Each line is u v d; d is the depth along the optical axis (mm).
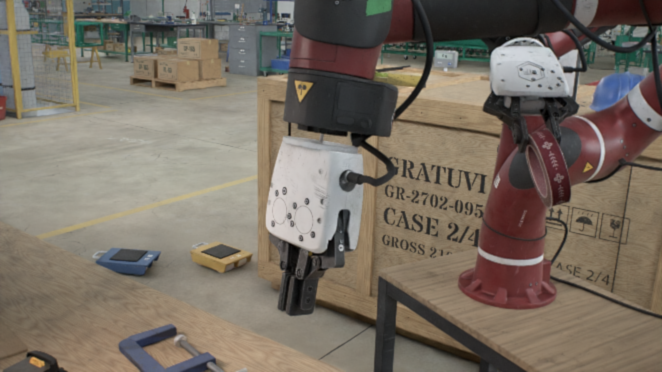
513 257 1335
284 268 670
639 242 2102
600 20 765
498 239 1335
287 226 650
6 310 1161
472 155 2401
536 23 754
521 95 892
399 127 2565
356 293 2844
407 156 2570
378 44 614
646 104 1253
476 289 1381
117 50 14582
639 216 2086
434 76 3370
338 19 591
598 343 1197
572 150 1221
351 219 627
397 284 1450
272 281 3146
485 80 3269
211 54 10340
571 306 1344
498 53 942
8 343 1043
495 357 1199
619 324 1271
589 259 2214
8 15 7121
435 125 2468
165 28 13892
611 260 2169
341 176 618
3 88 7730
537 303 1332
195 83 10089
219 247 3585
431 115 2447
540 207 1285
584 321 1281
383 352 1538
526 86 896
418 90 652
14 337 1062
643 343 1199
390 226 2688
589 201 2175
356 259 2831
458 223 2494
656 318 1298
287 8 17203
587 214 2187
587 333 1233
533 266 1348
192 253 3536
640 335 1228
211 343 1076
